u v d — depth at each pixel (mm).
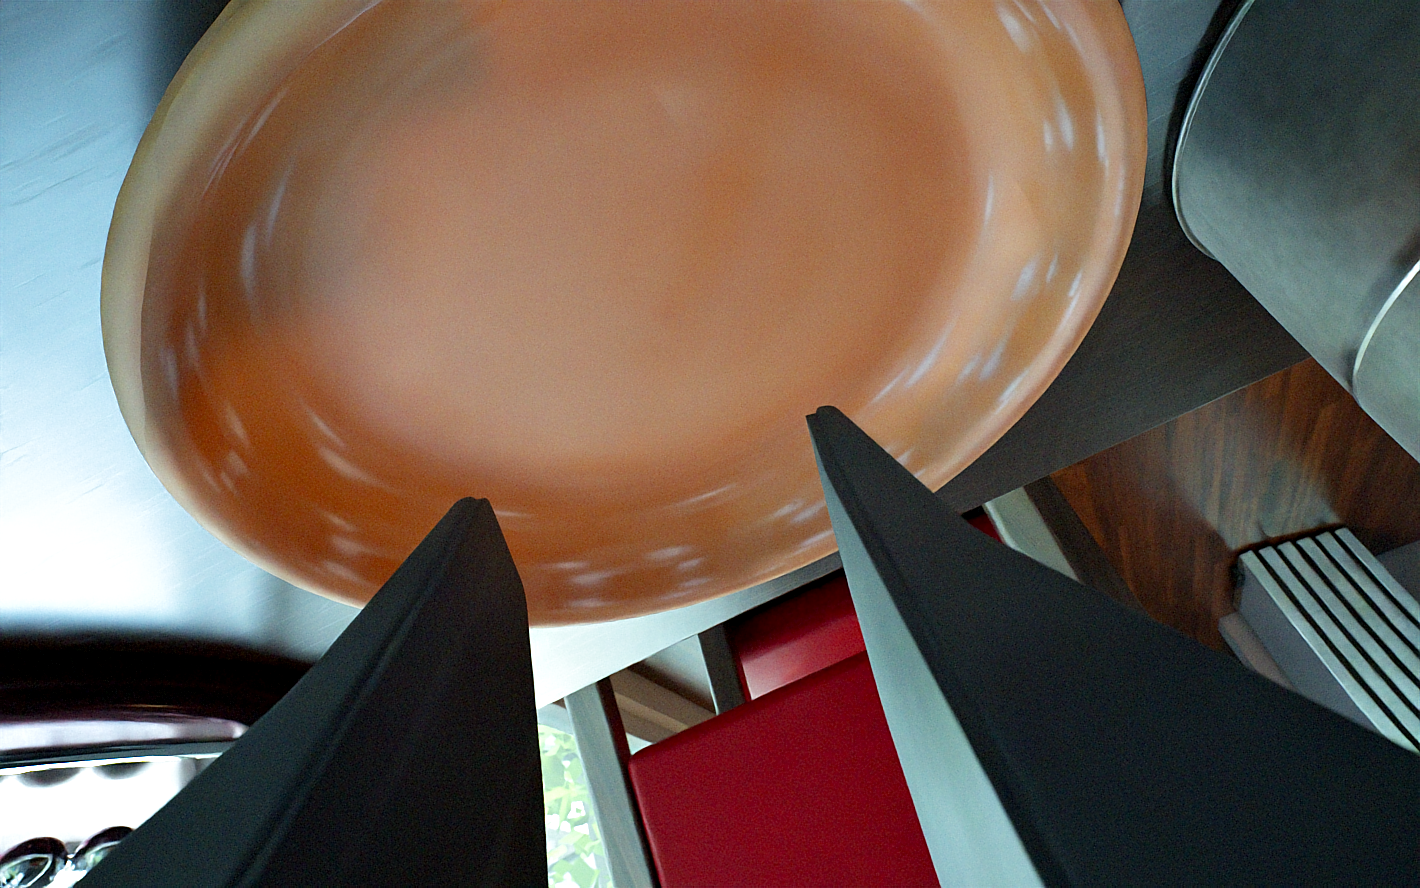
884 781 648
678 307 159
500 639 79
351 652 62
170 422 125
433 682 65
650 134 132
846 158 146
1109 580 846
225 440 139
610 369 167
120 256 104
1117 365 237
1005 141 151
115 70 115
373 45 110
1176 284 216
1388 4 138
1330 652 2451
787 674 1065
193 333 124
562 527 201
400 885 56
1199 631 3194
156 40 114
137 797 237
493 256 140
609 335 160
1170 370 247
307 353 146
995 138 151
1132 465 2011
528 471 187
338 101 115
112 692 204
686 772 692
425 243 136
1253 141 159
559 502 198
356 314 144
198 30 114
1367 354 152
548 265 144
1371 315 147
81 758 210
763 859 654
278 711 57
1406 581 2986
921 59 137
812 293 167
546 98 124
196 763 232
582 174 133
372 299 142
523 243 140
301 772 51
